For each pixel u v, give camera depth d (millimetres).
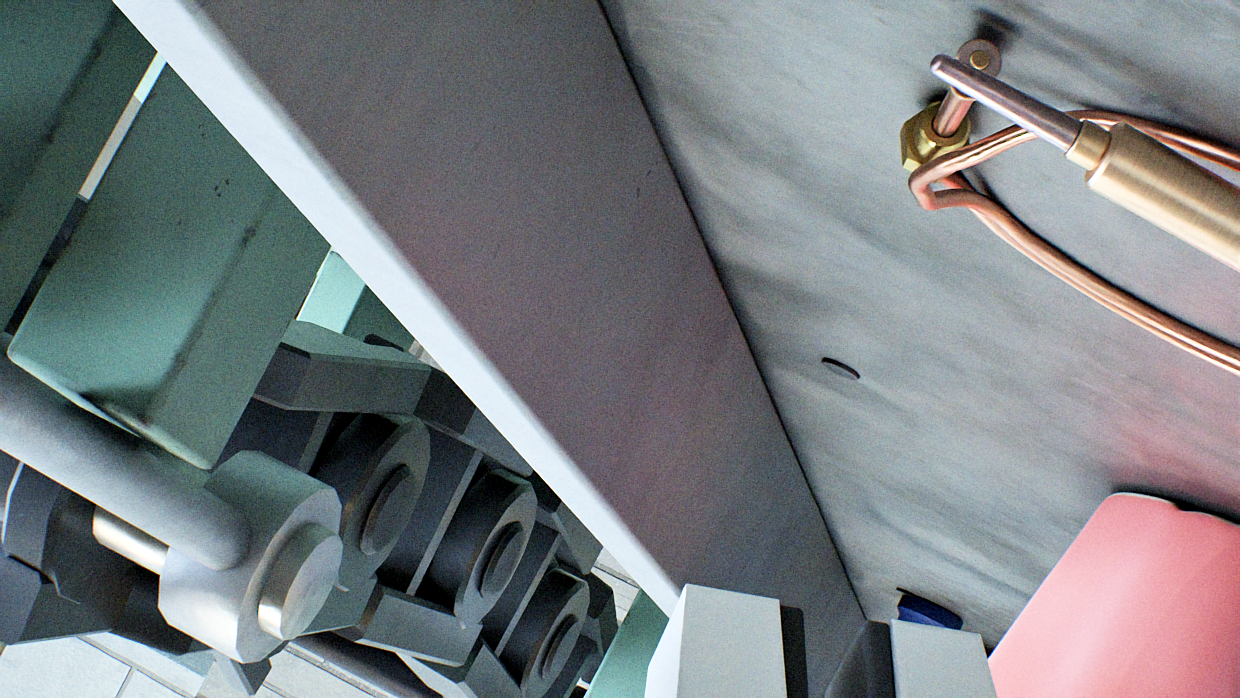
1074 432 563
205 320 698
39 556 856
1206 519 565
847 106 421
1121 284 439
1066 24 338
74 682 5156
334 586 1066
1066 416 553
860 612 1053
